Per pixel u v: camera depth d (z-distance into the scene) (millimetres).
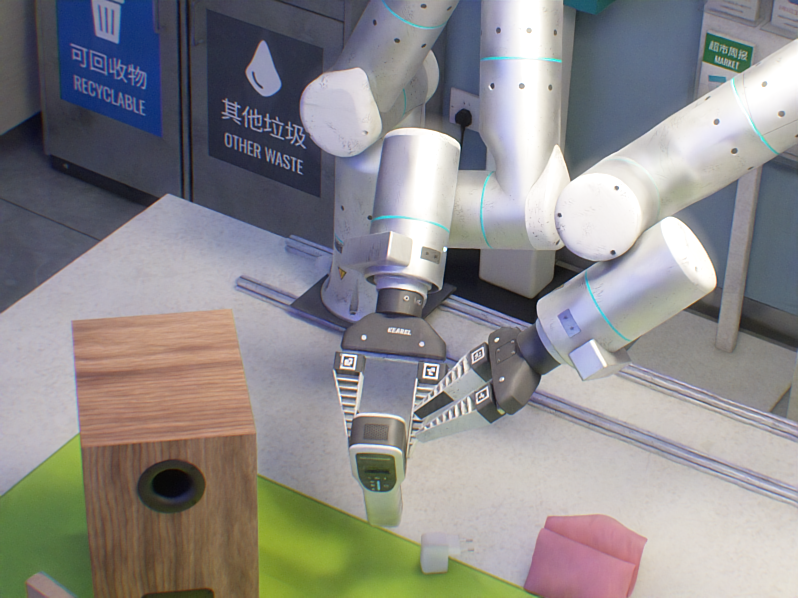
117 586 2432
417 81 2922
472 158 4659
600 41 4339
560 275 4578
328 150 2880
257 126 4405
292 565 2652
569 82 4289
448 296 3159
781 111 2358
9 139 4950
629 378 3040
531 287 4470
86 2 4511
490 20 2615
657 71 4299
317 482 2799
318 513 2743
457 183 2634
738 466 2855
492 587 2643
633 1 4253
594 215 2331
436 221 2550
